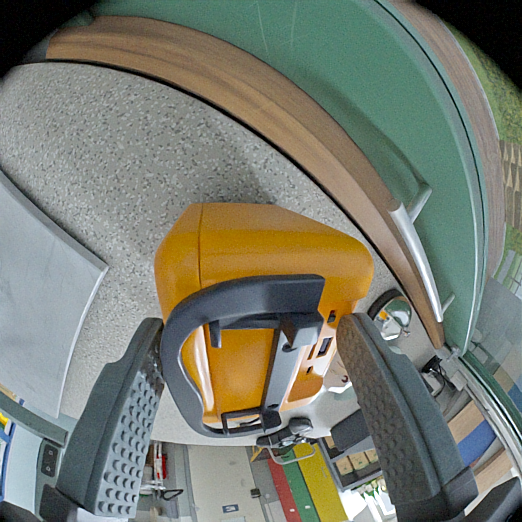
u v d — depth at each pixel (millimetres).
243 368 68
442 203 91
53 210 99
